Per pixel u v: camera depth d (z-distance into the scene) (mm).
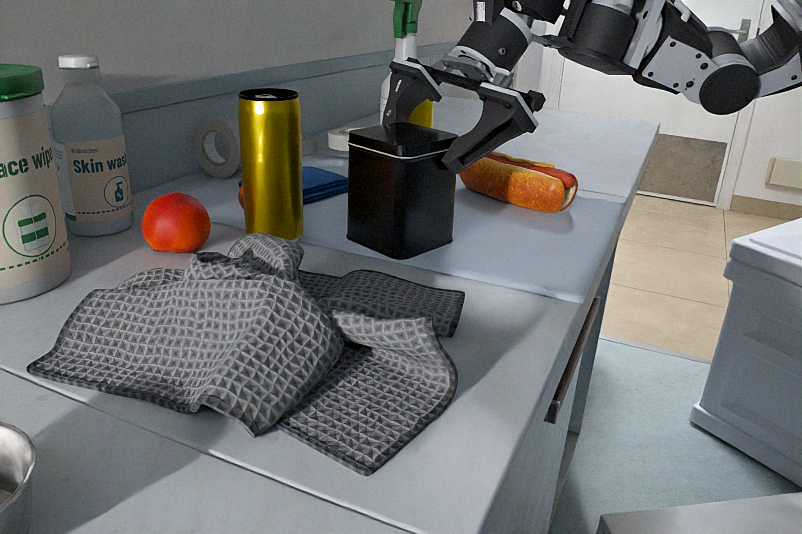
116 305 412
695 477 1633
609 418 1856
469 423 356
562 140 1066
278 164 540
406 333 368
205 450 326
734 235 3394
